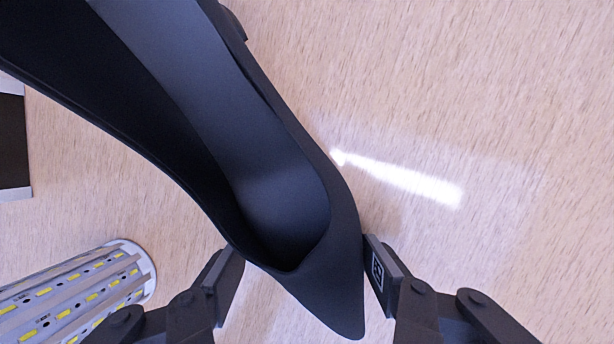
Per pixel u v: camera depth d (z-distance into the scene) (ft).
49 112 0.516
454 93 0.354
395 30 0.359
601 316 0.352
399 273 0.271
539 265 0.360
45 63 0.177
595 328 0.356
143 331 0.211
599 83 0.318
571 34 0.317
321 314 0.311
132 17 0.228
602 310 0.351
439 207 0.379
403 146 0.378
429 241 0.389
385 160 0.387
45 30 0.185
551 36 0.322
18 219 0.579
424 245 0.391
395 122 0.376
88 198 0.525
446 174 0.371
